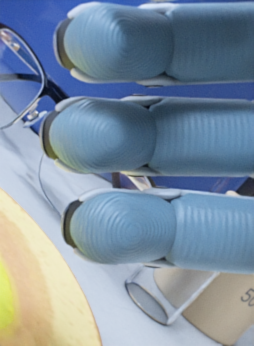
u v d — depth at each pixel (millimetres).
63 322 156
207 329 271
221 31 117
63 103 113
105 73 105
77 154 110
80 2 343
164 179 406
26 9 368
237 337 282
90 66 104
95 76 106
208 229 122
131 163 120
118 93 337
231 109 128
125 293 243
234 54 118
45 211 254
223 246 123
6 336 132
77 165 112
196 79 121
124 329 214
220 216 123
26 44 287
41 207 254
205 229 122
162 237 118
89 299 213
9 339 132
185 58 117
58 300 164
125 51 104
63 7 350
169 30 115
